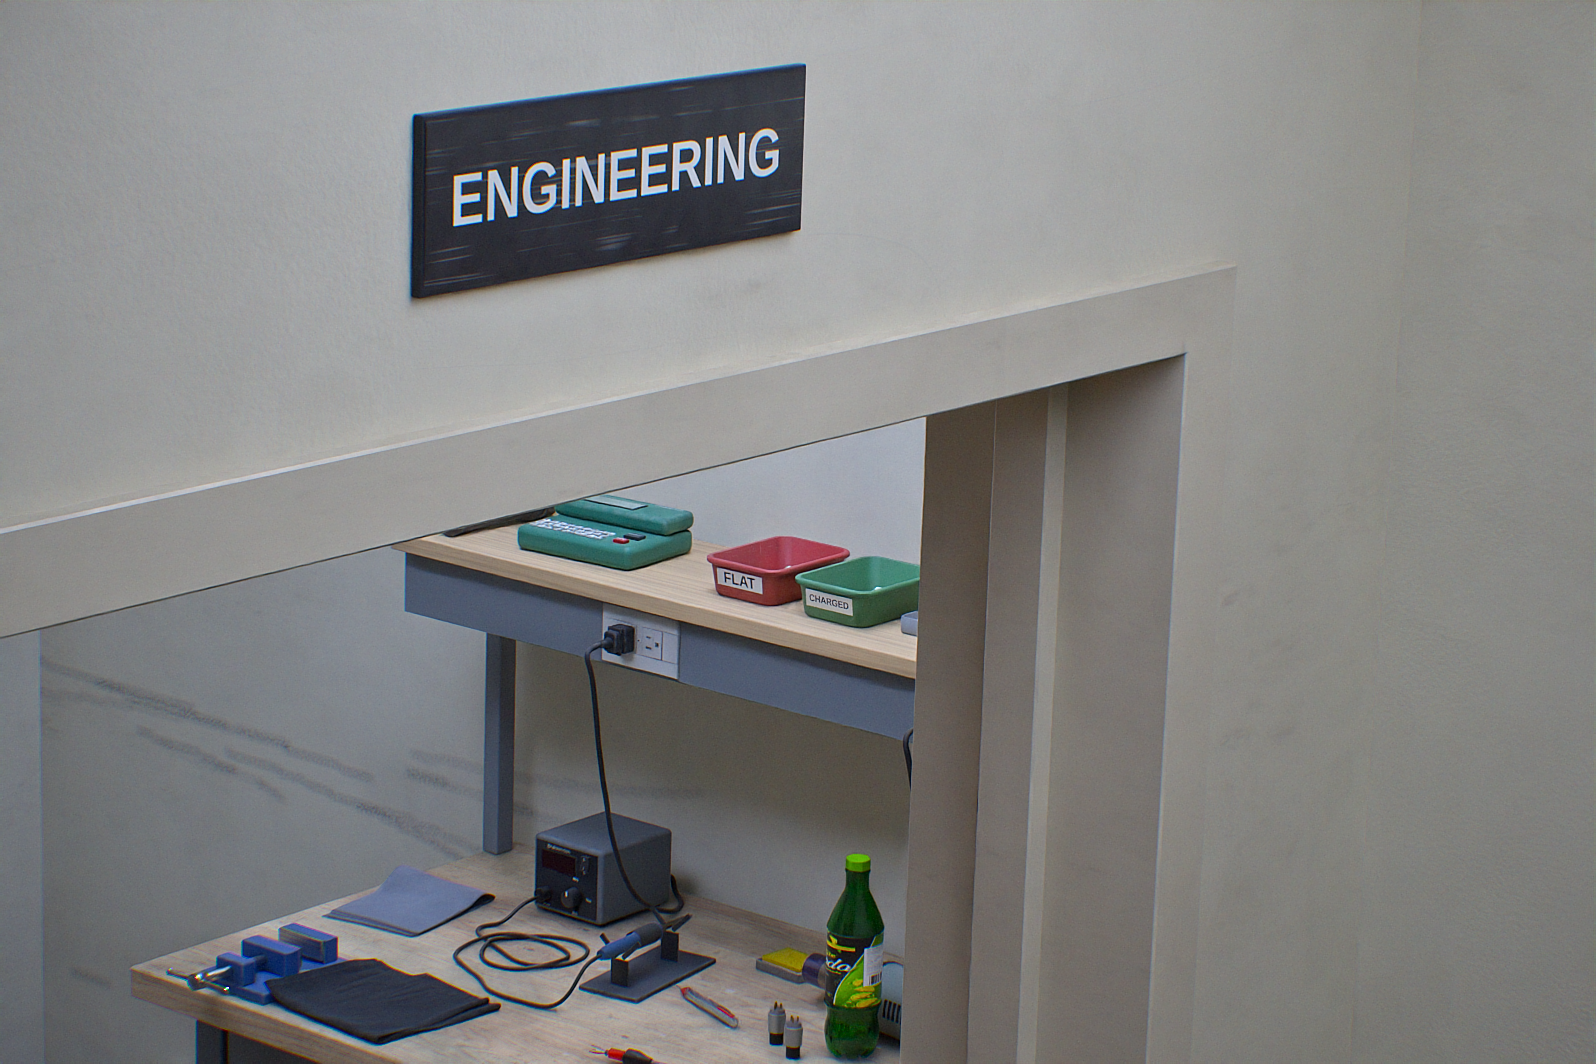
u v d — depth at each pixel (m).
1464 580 2.500
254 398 1.778
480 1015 4.804
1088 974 2.418
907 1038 2.511
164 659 5.810
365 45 1.792
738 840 5.203
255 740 5.722
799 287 2.050
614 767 5.314
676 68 1.951
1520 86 2.421
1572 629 2.460
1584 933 2.489
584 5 1.894
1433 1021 2.565
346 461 1.810
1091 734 2.388
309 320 1.795
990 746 2.414
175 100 1.714
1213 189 2.317
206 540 1.754
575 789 5.362
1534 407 2.451
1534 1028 2.521
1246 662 2.432
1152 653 2.352
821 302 2.066
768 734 5.144
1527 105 2.420
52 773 5.999
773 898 5.183
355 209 1.805
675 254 1.974
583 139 1.901
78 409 1.703
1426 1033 2.570
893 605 4.788
